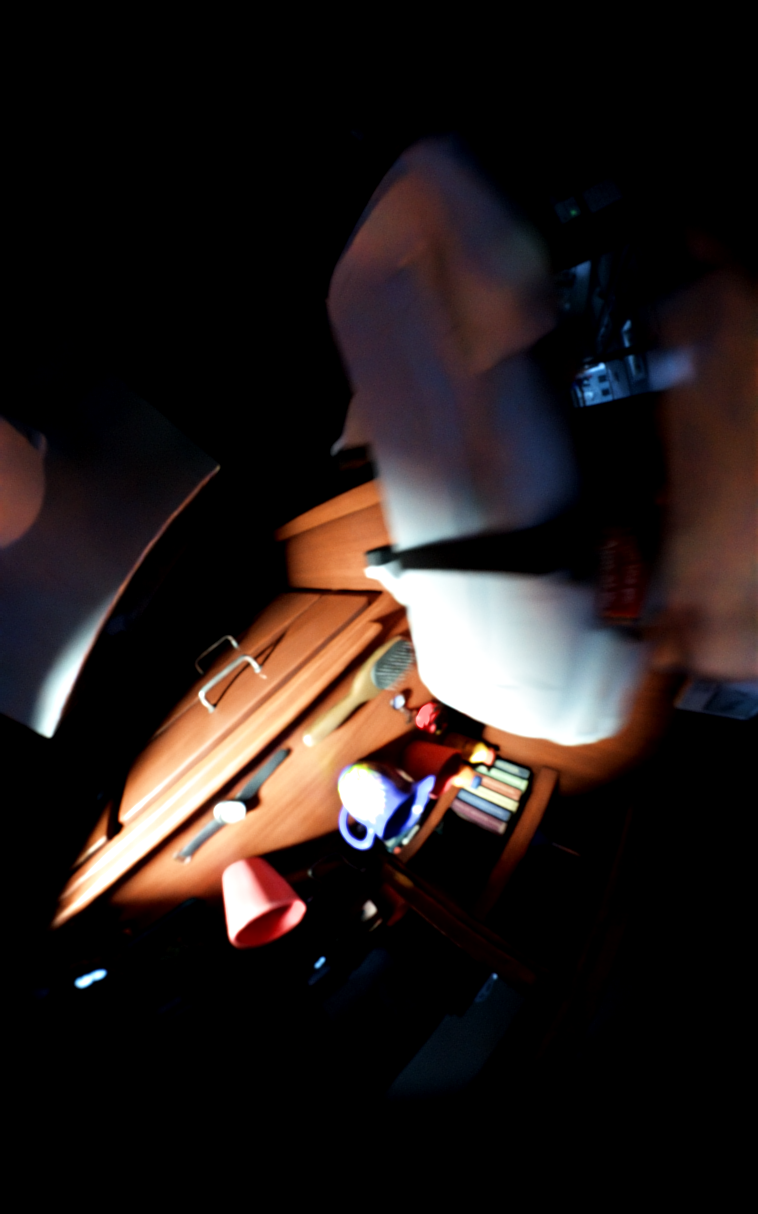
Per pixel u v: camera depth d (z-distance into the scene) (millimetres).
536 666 62
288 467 1064
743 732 94
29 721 137
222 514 895
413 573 97
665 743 184
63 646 176
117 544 219
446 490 67
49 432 136
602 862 223
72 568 182
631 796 249
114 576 219
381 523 360
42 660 156
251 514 976
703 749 139
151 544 249
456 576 79
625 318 809
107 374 163
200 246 362
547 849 382
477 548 54
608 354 908
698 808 153
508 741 468
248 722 269
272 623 522
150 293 280
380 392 67
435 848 525
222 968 166
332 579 562
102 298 197
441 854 502
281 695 293
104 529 205
